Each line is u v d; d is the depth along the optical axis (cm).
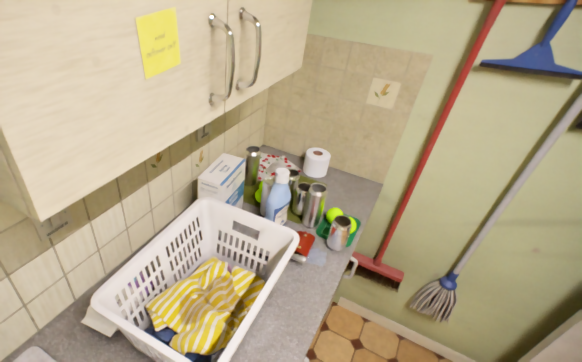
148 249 84.2
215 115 64.2
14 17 29.8
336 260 112.9
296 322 93.6
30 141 34.8
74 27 34.6
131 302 82.4
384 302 186.2
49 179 38.3
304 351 87.0
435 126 128.5
